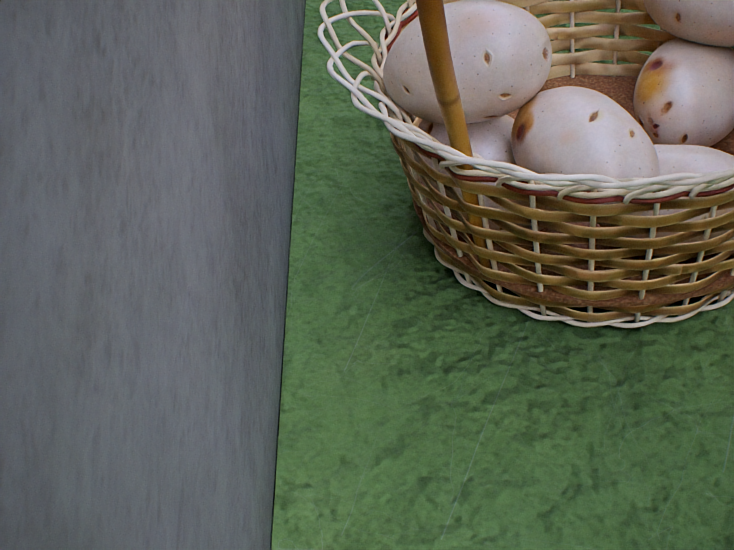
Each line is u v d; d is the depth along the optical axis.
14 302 0.258
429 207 0.765
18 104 0.268
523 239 0.677
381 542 0.622
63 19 0.307
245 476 0.554
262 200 0.668
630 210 0.638
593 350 0.708
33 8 0.283
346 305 0.750
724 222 0.654
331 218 0.811
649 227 0.644
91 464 0.309
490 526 0.625
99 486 0.315
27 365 0.264
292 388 0.703
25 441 0.260
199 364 0.460
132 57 0.379
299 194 0.832
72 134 0.309
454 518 0.630
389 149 0.862
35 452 0.266
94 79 0.333
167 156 0.423
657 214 0.639
